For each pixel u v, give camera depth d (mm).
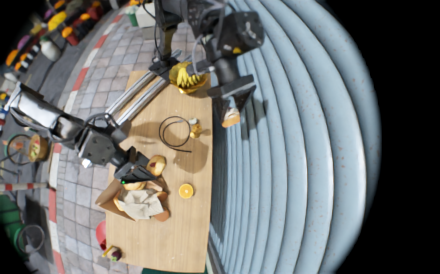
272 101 367
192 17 166
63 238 1058
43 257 907
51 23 1249
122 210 455
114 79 1598
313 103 201
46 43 1413
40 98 219
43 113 172
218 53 191
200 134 606
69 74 1707
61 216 1139
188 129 614
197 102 649
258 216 390
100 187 1246
